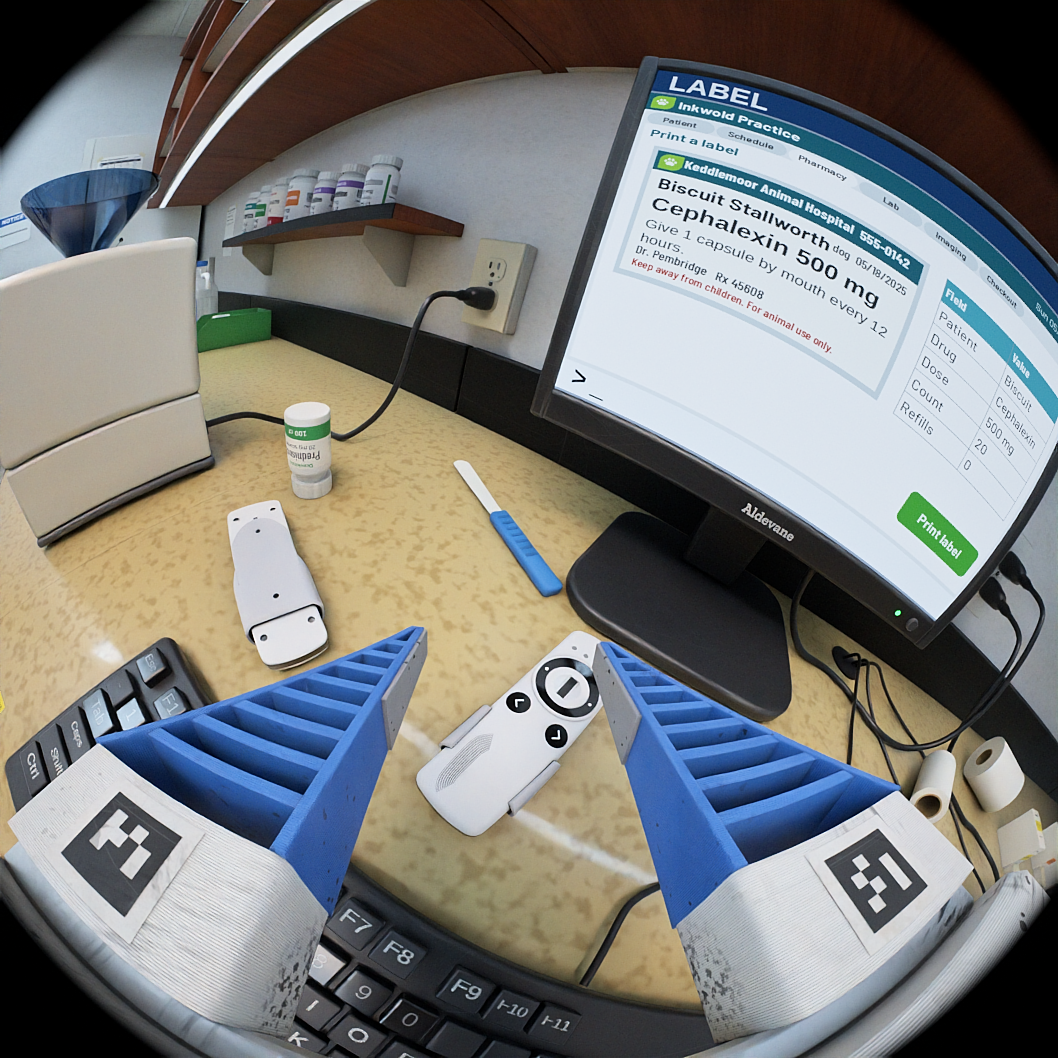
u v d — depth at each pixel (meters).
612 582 0.258
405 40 0.129
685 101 0.097
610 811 0.138
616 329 0.200
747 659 0.224
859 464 0.150
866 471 0.148
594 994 0.053
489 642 0.208
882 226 0.081
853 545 0.168
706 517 0.278
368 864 0.093
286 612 0.158
